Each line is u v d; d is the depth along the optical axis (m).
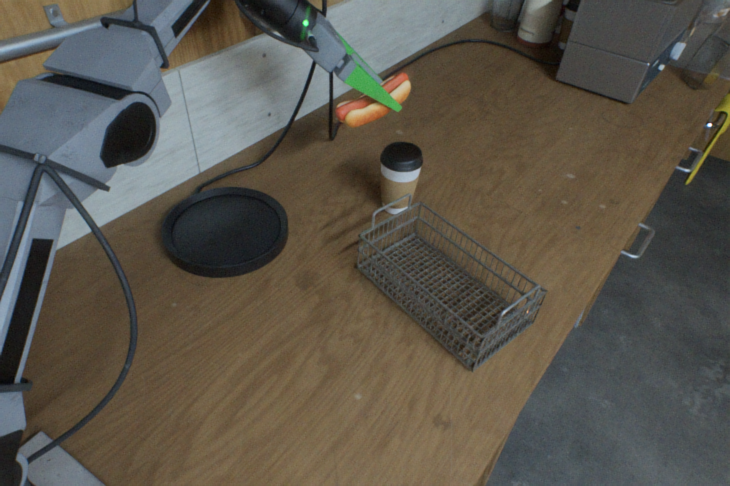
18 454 0.410
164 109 0.461
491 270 0.716
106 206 0.798
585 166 0.982
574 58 1.162
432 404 0.615
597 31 1.108
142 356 0.644
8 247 0.375
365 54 1.145
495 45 1.354
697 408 1.669
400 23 1.199
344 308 0.711
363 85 0.710
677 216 2.343
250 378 0.628
